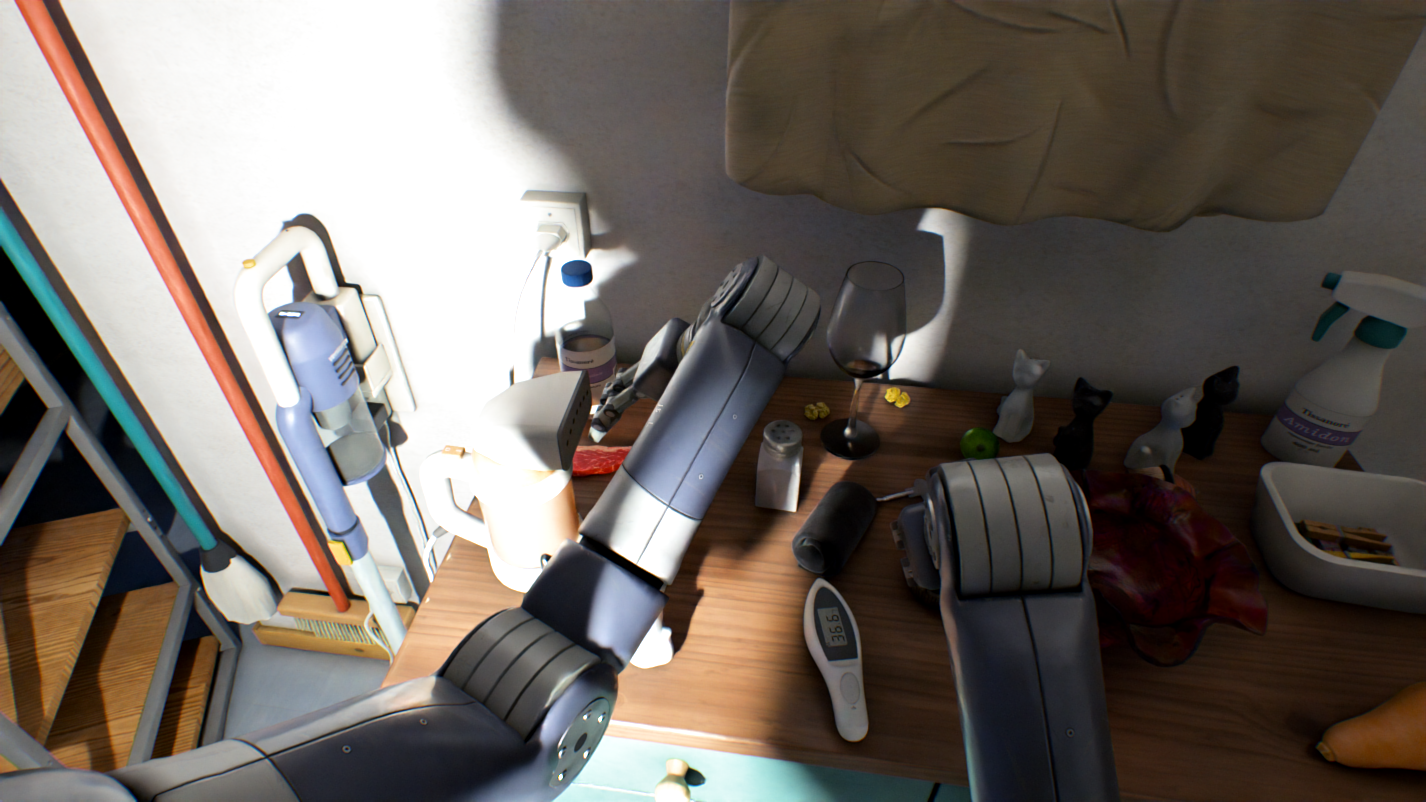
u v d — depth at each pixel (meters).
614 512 0.487
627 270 0.957
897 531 0.571
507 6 0.775
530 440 0.608
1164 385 0.950
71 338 1.093
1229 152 0.651
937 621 0.713
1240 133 0.640
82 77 0.894
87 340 1.179
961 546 0.354
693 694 0.660
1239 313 0.874
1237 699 0.651
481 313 1.034
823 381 0.989
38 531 1.360
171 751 1.462
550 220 0.890
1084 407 0.803
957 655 0.371
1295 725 0.633
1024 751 0.346
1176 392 0.954
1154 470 0.780
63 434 2.260
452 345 1.078
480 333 1.057
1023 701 0.346
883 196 0.704
